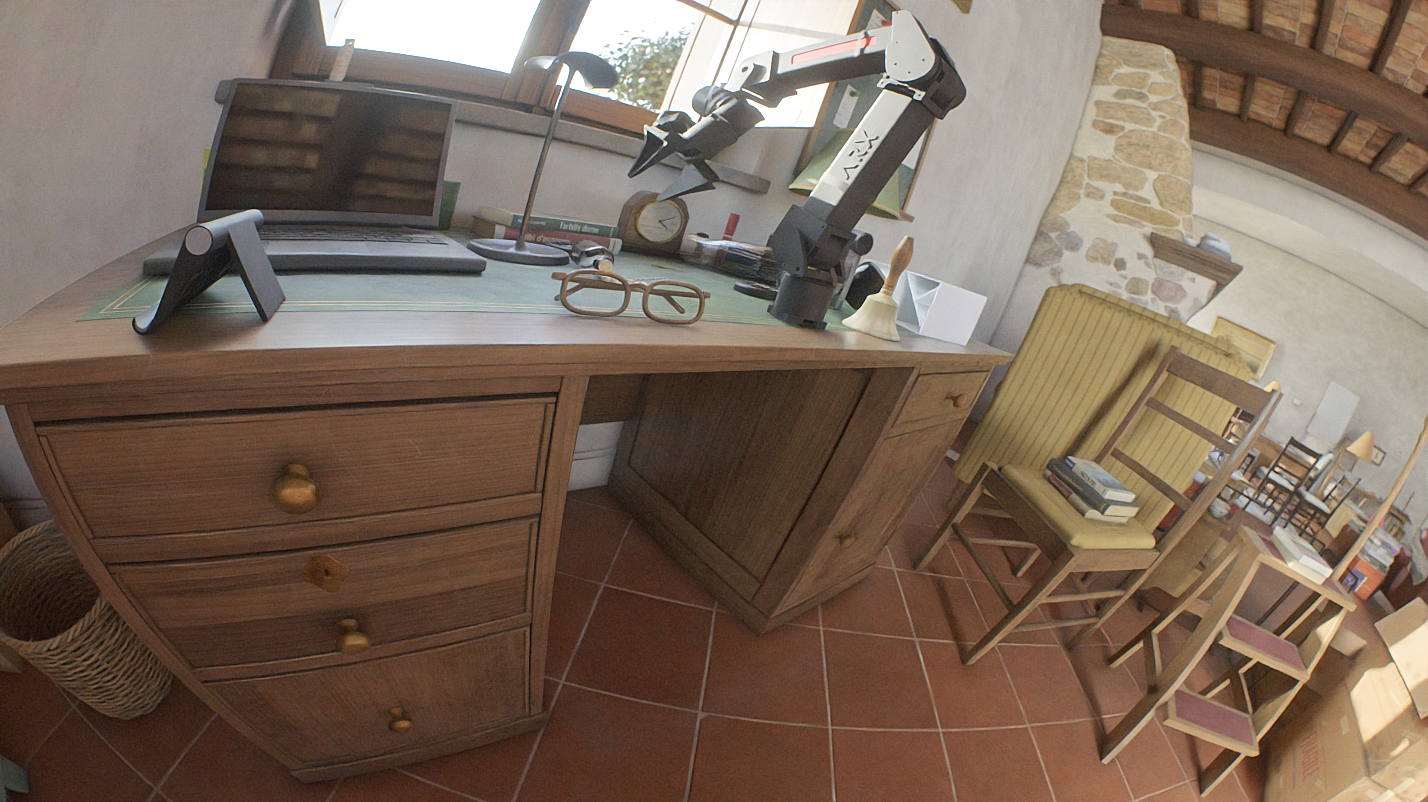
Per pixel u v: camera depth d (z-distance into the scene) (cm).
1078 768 59.7
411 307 28.5
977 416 298.2
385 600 31.9
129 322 14.4
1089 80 217.0
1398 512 218.9
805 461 85.1
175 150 37.0
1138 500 116.0
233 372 16.7
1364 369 309.3
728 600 100.2
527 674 49.8
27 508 28.8
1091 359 127.5
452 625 38.2
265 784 28.6
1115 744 61.4
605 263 51.2
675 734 66.0
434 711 43.0
